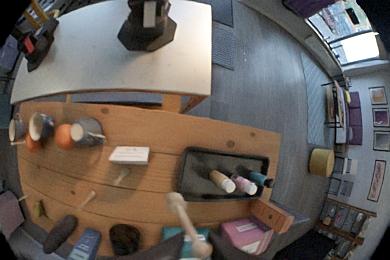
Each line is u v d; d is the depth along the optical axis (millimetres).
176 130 398
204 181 422
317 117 1795
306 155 1705
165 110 987
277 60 1475
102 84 323
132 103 881
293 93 1565
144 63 352
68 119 304
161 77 369
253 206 465
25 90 200
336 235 1397
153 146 383
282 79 1495
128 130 362
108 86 329
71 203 307
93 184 335
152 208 387
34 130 208
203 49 397
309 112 1696
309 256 1219
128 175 366
